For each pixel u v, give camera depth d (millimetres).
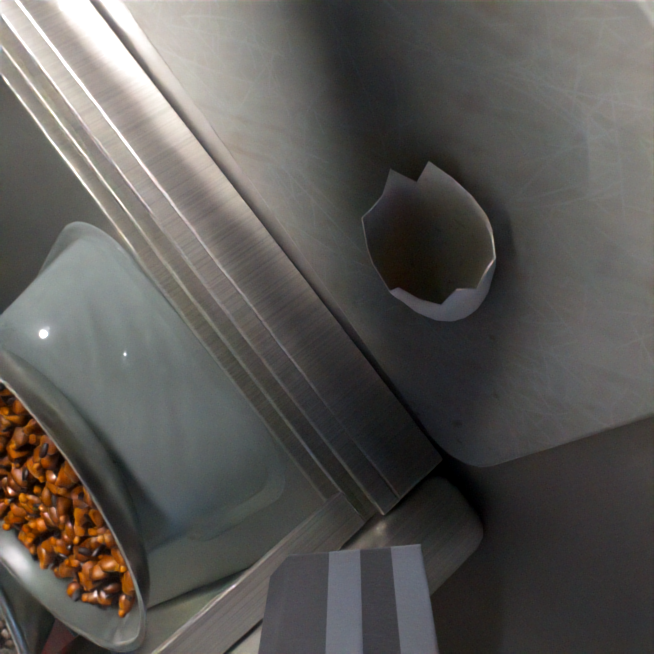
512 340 284
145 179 332
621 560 314
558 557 333
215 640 298
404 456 338
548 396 286
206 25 300
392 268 285
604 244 248
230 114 314
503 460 312
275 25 282
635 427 283
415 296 287
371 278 310
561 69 231
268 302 336
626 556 311
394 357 321
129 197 340
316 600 102
